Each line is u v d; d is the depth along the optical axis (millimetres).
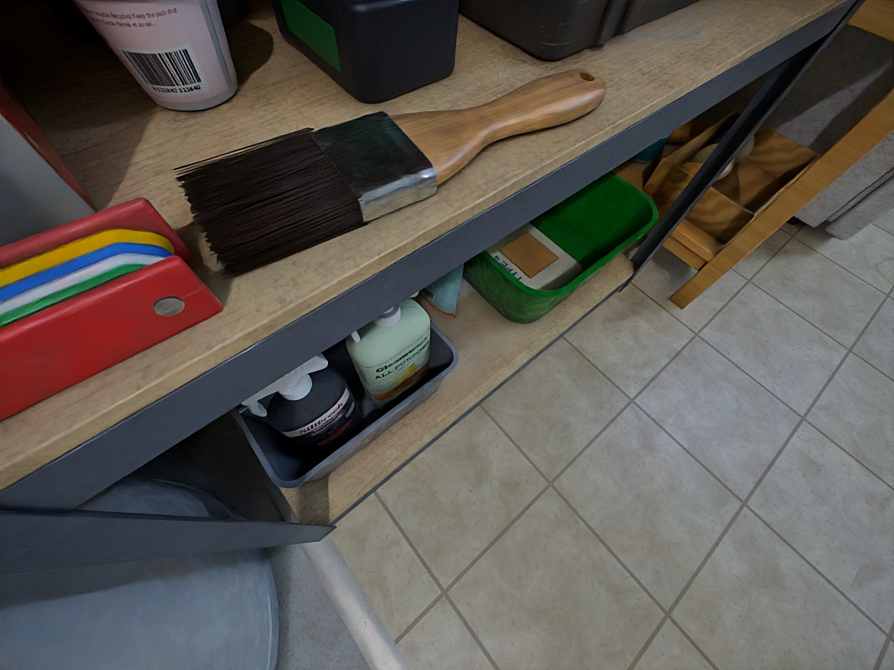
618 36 253
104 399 114
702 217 670
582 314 673
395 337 402
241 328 128
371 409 562
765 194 737
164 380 119
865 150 445
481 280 629
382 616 491
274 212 134
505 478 584
